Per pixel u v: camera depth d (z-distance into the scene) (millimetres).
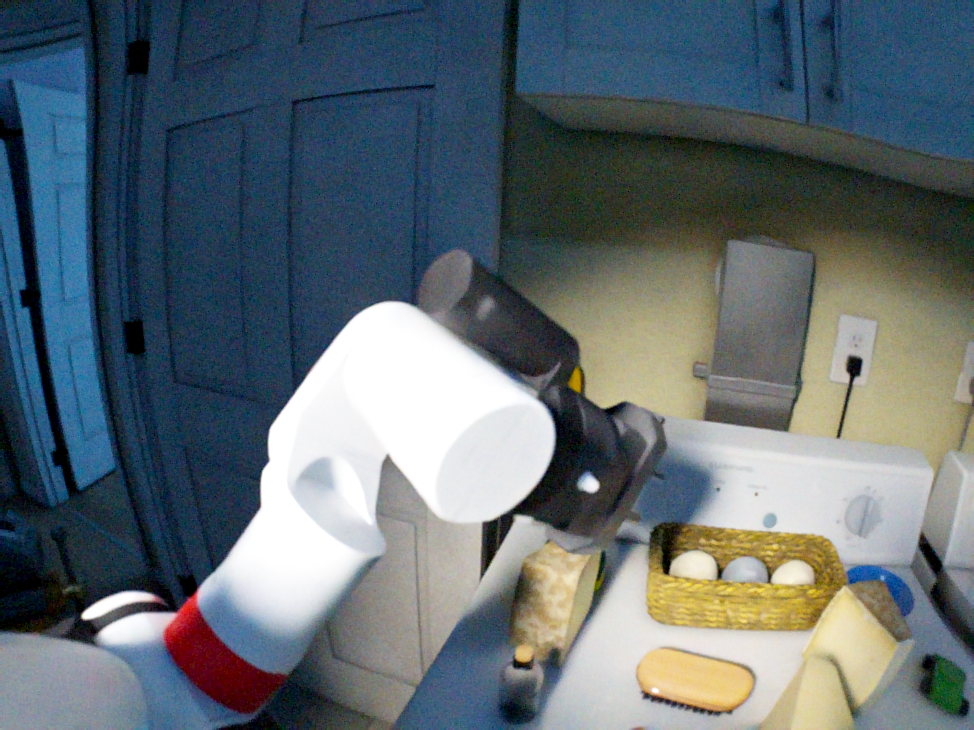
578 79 572
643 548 769
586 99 602
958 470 644
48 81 1924
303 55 855
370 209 902
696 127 701
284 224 957
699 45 523
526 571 548
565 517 330
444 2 760
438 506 223
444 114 817
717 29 509
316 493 276
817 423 878
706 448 757
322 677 1323
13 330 1759
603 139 869
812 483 707
